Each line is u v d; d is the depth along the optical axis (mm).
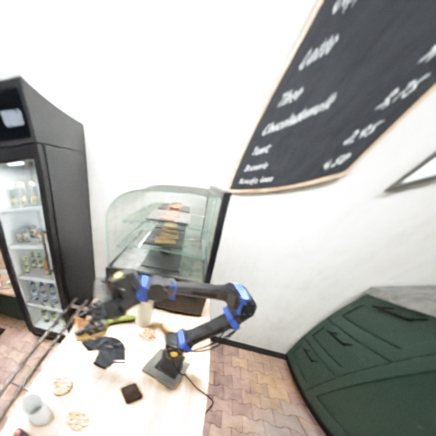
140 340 903
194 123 981
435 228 1033
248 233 1231
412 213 1010
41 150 870
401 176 953
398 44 820
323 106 876
